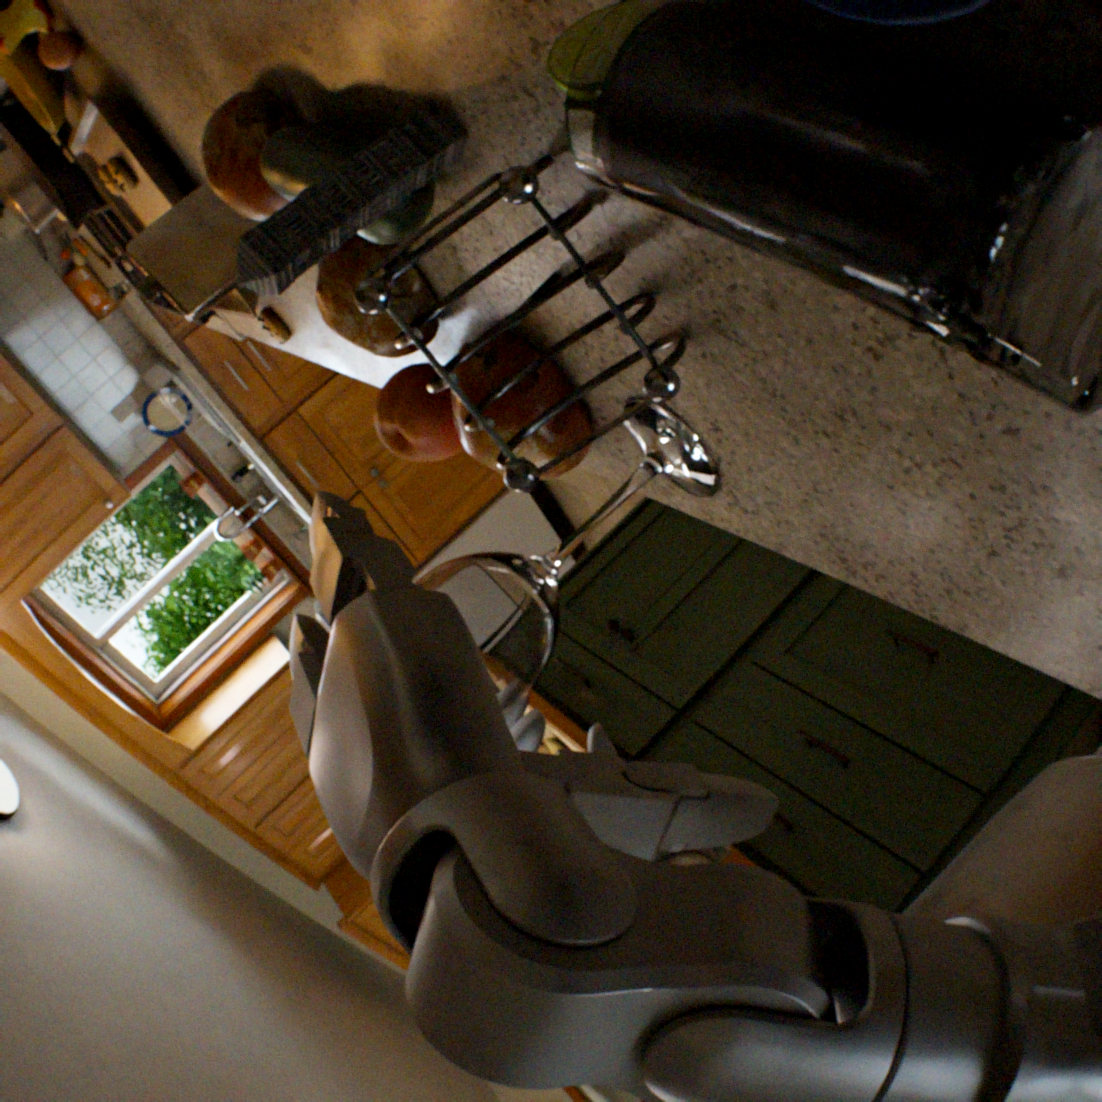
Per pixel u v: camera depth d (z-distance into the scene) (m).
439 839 0.230
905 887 1.491
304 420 3.330
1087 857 0.434
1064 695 1.599
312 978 4.028
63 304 3.170
